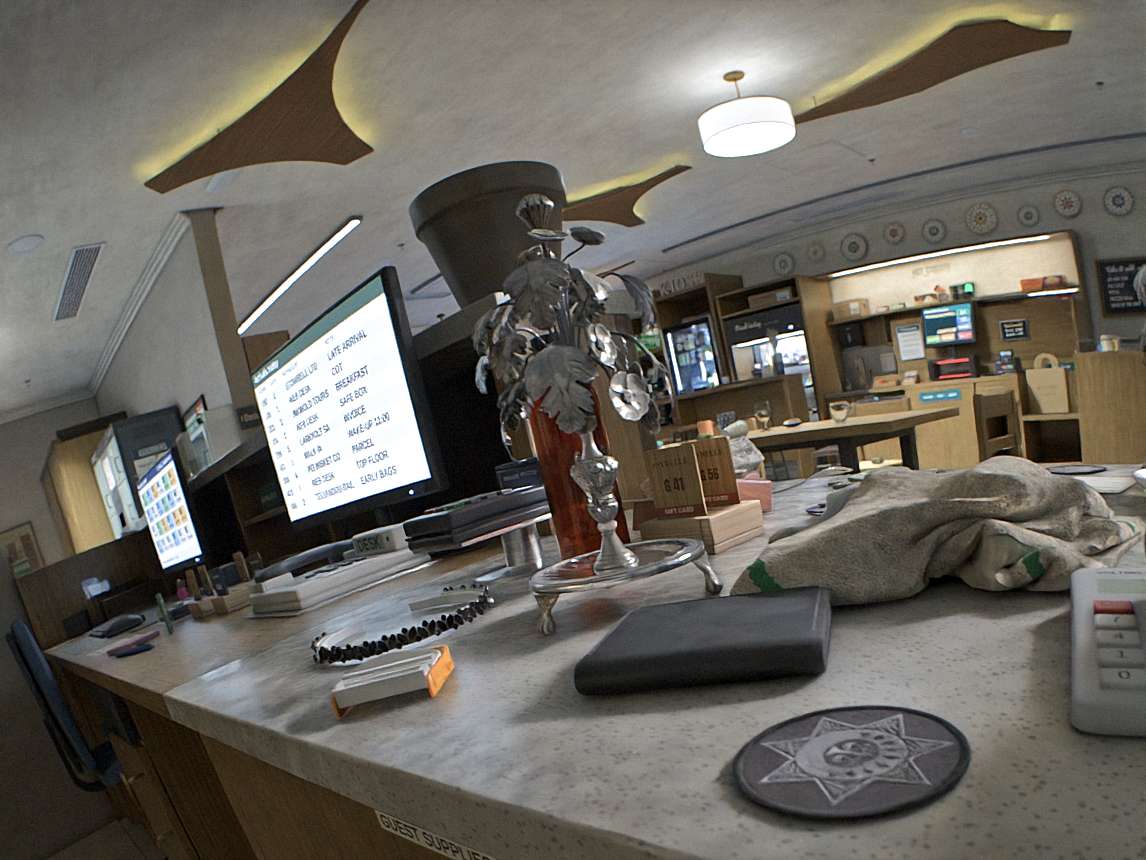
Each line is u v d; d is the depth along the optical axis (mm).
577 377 383
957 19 2436
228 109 2196
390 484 1009
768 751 243
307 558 993
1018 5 2230
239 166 2634
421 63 2369
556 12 2194
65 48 1312
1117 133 3883
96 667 1019
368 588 908
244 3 1533
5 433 4921
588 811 235
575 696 340
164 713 645
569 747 286
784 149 4384
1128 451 3545
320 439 1085
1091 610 264
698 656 307
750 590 384
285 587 912
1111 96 3210
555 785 258
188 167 2432
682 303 8133
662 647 321
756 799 215
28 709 2221
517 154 3734
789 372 7827
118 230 2848
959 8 2322
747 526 618
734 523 604
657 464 600
